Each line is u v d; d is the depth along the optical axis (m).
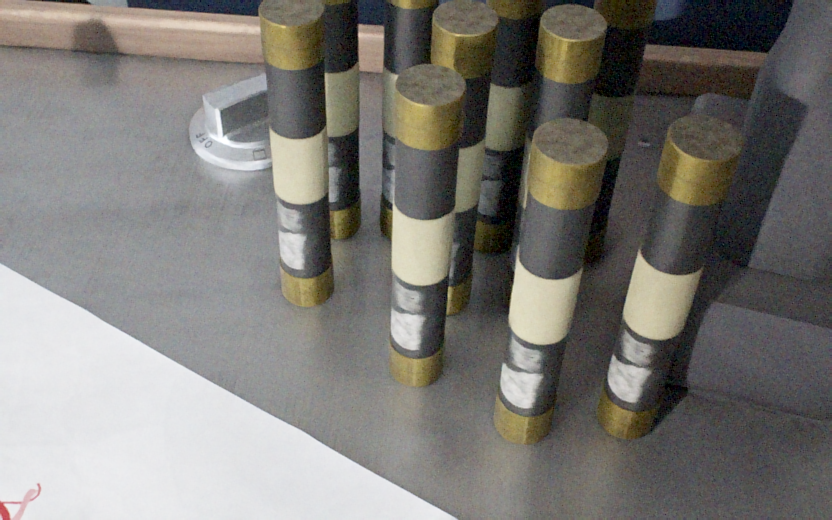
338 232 0.438
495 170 0.406
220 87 0.471
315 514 0.349
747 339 0.350
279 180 0.372
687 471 0.365
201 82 0.516
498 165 0.404
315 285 0.406
